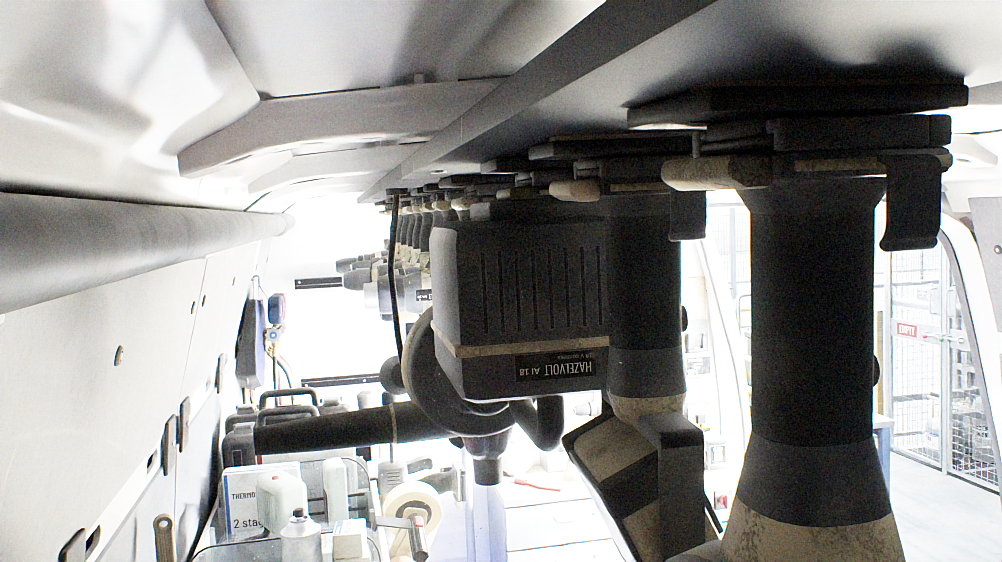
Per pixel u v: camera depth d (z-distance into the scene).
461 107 0.765
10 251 0.323
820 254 0.328
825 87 0.301
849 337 0.334
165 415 1.262
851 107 0.304
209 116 0.633
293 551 1.365
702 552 0.389
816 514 0.332
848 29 0.213
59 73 0.365
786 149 0.302
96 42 0.351
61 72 0.365
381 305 1.434
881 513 0.338
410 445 3.088
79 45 0.345
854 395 0.338
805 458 0.337
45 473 0.674
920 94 0.310
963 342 5.202
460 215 1.152
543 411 0.643
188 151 0.720
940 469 5.560
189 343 1.364
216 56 0.481
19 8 0.282
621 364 0.530
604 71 0.261
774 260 0.336
